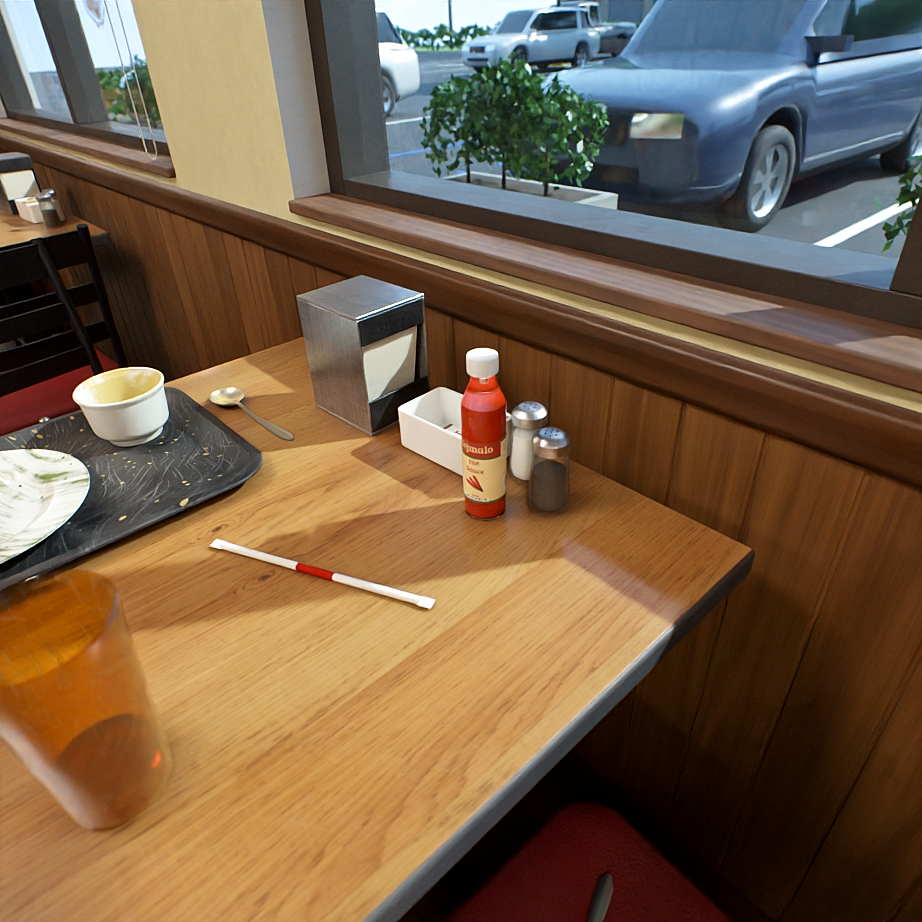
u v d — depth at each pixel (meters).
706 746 0.865
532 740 0.448
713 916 0.586
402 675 0.497
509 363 0.850
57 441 0.802
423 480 0.710
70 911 0.370
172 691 0.493
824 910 0.824
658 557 0.595
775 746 0.773
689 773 0.915
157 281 1.775
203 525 0.659
